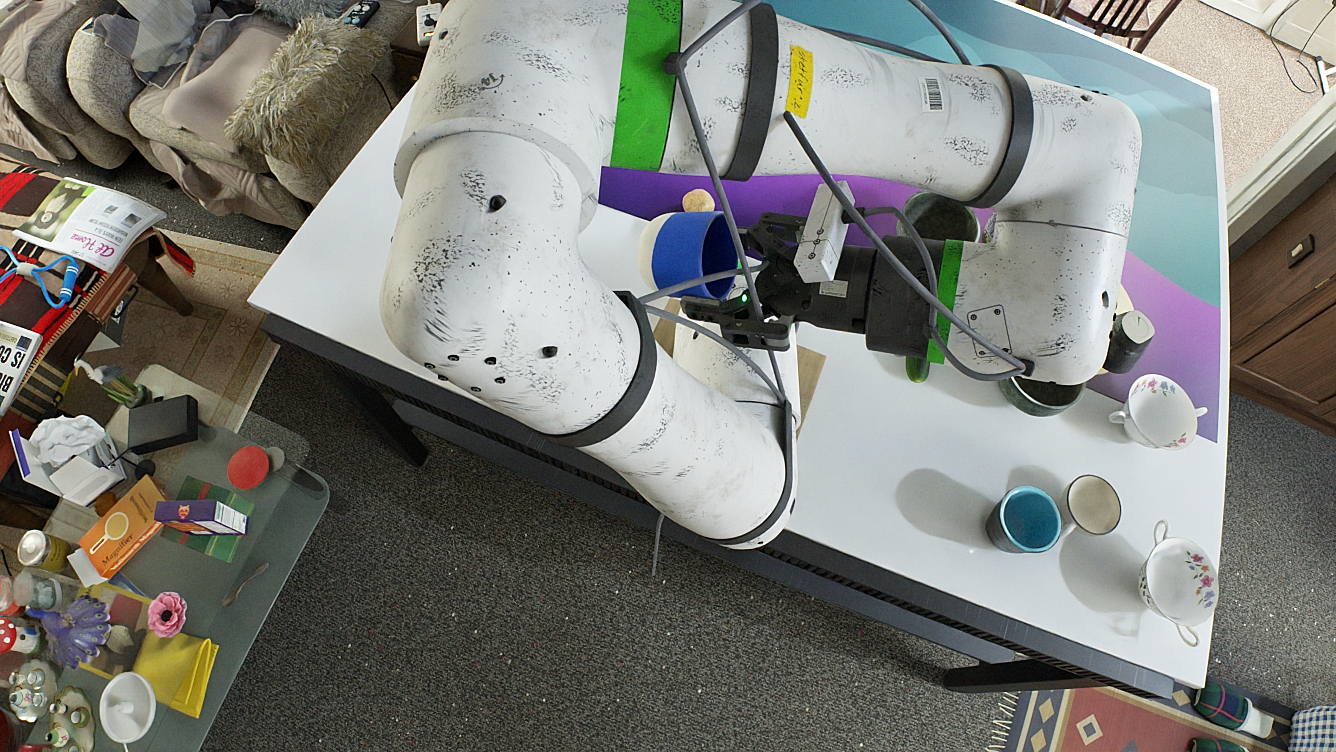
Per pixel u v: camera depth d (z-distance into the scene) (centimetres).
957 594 87.0
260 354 187.7
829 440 95.3
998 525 84.5
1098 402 99.1
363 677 154.9
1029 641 84.8
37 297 140.0
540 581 166.2
